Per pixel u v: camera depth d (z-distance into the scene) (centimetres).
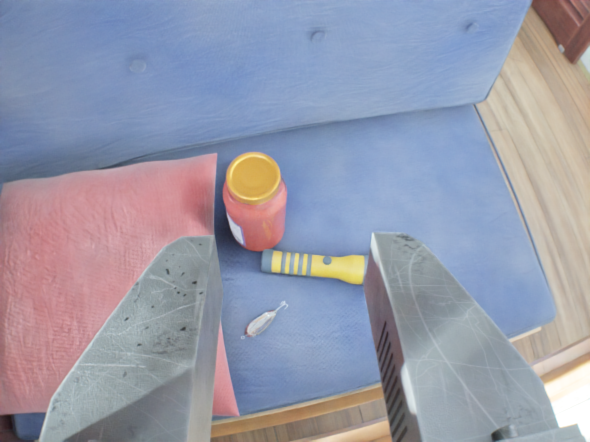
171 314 10.2
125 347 9.3
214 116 61.9
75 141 56.7
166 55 50.1
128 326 9.8
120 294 47.8
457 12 52.5
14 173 58.7
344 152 70.6
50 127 52.6
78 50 44.0
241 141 70.0
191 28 47.1
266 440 96.5
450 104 72.4
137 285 10.9
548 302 64.0
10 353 45.0
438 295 10.8
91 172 56.5
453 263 66.1
